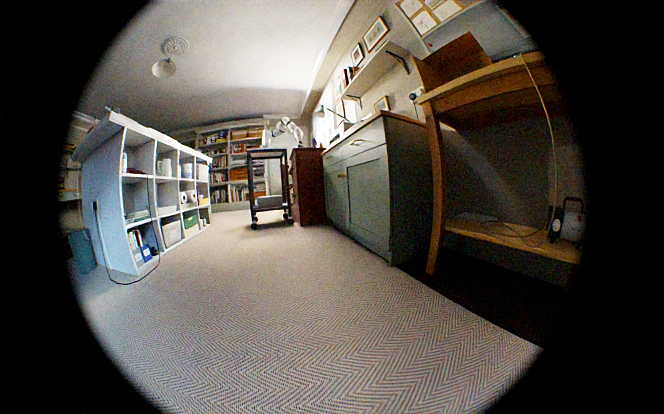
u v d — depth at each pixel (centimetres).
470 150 52.1
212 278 55.9
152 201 63.3
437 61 41.8
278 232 136.0
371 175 73.0
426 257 66.3
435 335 22.4
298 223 167.7
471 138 49.7
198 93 173.3
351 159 89.6
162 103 141.1
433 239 51.0
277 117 354.7
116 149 25.4
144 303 22.0
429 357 16.6
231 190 312.0
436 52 35.7
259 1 47.6
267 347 26.0
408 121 60.0
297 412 8.3
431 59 42.1
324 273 65.7
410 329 27.8
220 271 63.5
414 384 11.1
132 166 51.7
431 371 12.5
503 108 24.4
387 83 99.8
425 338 22.8
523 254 22.5
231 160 333.8
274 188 374.0
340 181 111.8
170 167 86.4
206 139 290.0
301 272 67.4
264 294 49.9
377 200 70.3
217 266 68.2
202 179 146.3
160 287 36.4
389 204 60.7
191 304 34.9
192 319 28.1
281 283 58.1
